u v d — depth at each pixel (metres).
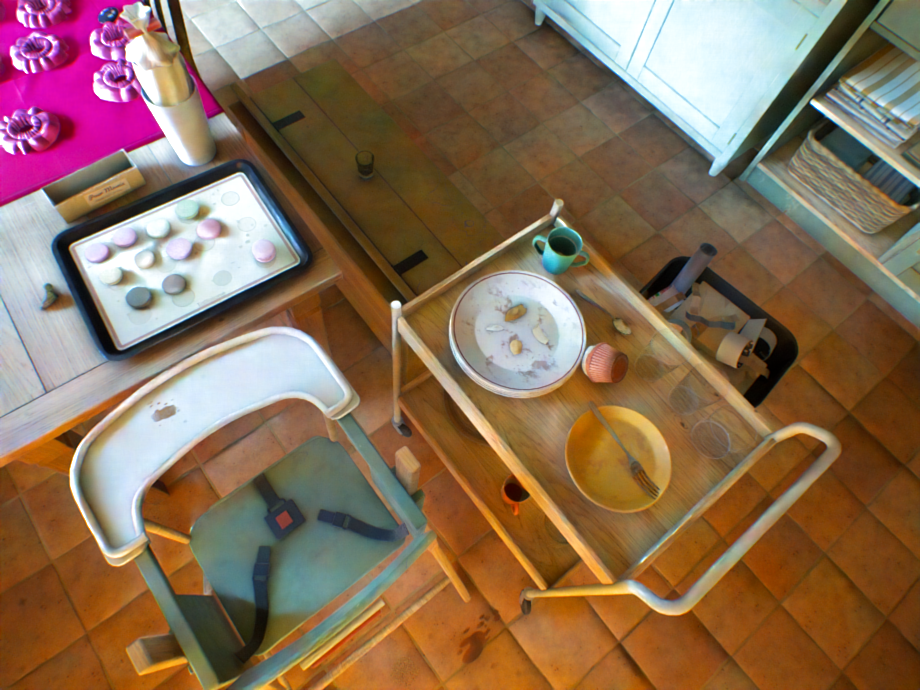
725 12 1.860
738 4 1.813
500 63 2.451
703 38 1.969
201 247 1.089
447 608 1.545
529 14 2.601
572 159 2.252
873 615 1.611
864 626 1.597
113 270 1.043
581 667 1.508
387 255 1.459
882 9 1.598
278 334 0.997
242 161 1.166
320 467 1.125
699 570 1.630
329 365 0.967
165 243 1.087
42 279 1.044
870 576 1.656
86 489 0.867
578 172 2.224
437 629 1.522
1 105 1.207
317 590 1.032
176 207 1.110
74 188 1.112
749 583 1.626
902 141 1.794
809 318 2.015
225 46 2.383
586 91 2.415
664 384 1.052
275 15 2.483
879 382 1.932
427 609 1.541
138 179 1.128
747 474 1.760
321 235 1.620
